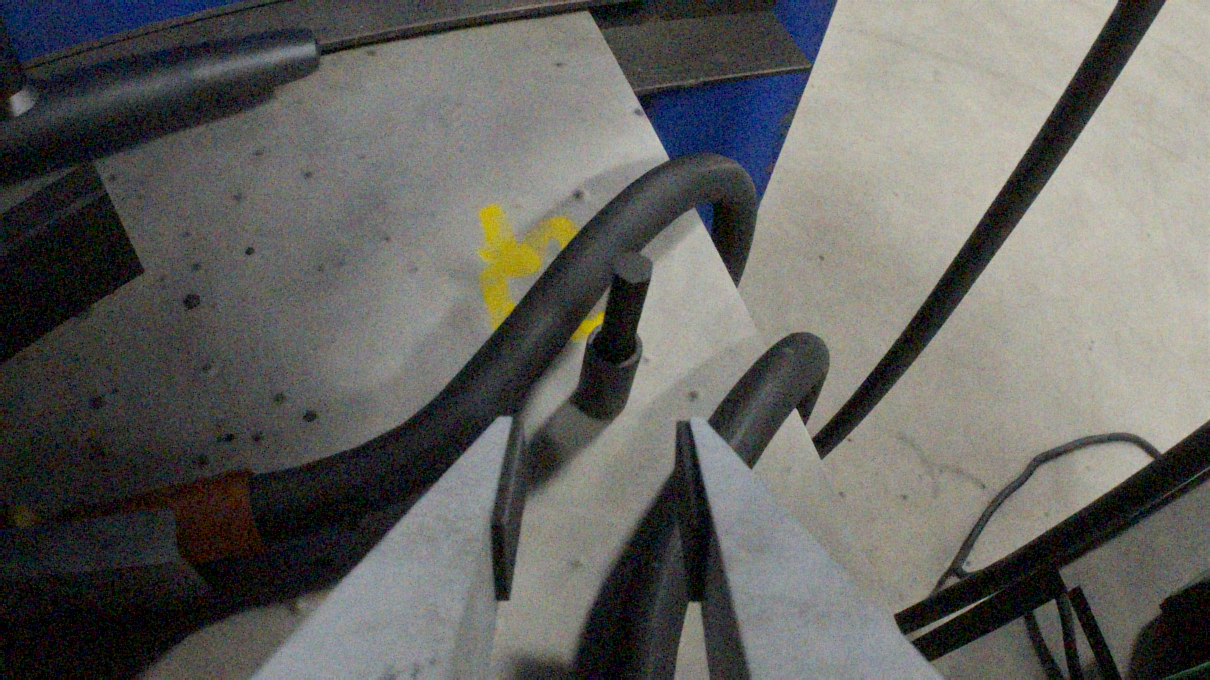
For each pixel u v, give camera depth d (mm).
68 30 215
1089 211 1549
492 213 215
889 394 1274
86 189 169
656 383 195
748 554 102
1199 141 1752
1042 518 1186
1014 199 298
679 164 206
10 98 163
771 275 1368
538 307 174
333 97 232
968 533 1164
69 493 164
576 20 259
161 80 178
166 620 154
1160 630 487
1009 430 1262
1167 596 501
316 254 204
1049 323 1385
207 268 198
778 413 177
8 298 167
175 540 135
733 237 257
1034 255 1464
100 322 187
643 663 145
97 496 165
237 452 175
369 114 229
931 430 1249
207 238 203
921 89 1668
